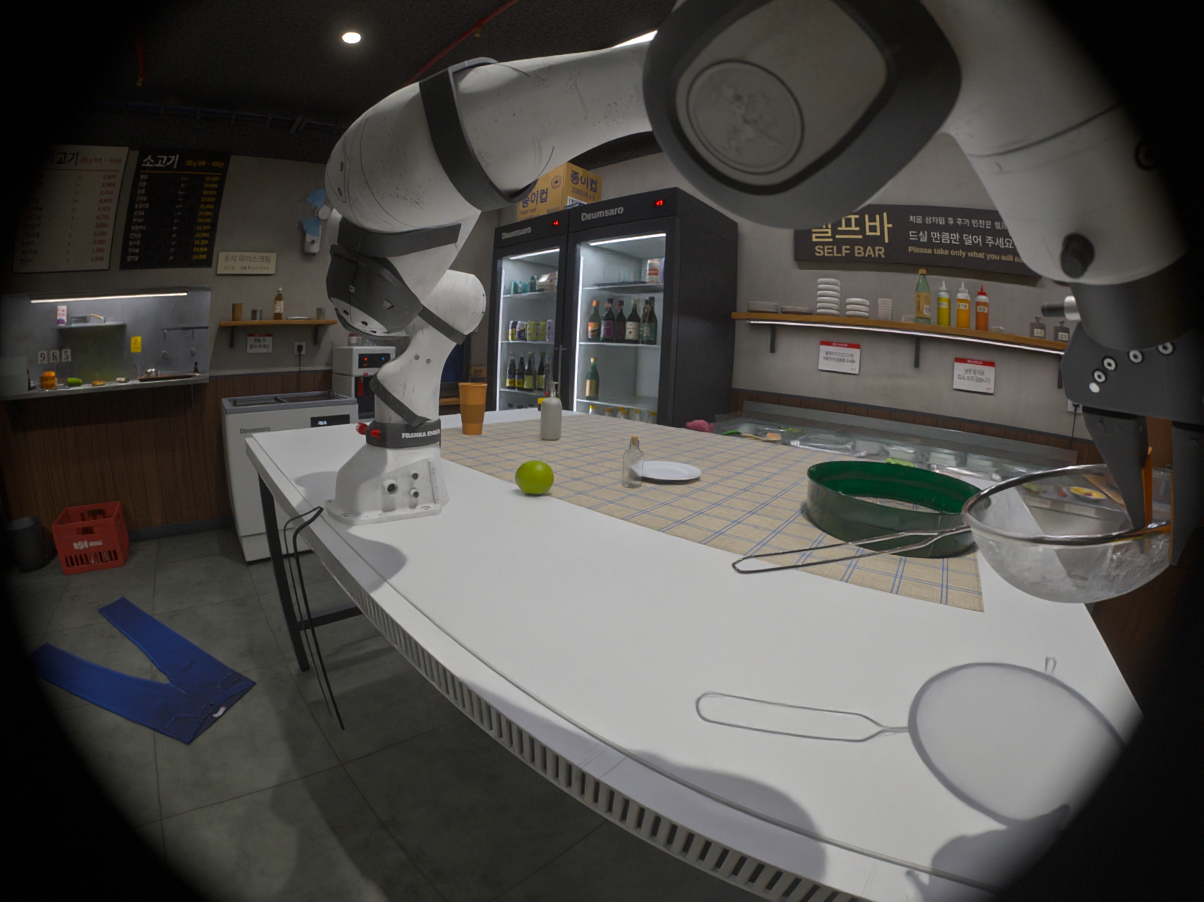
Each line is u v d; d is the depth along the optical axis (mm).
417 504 717
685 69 107
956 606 419
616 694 334
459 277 700
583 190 2622
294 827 671
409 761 1036
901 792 192
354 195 265
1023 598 400
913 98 76
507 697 325
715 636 420
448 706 1322
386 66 1895
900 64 70
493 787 996
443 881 649
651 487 942
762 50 89
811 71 86
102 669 852
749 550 632
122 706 761
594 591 511
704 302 2135
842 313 2042
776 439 1726
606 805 246
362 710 1209
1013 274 1408
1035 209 82
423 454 720
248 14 1097
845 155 98
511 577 531
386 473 677
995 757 189
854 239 1919
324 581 2011
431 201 249
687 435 1583
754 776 237
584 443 1363
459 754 1108
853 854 156
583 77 230
